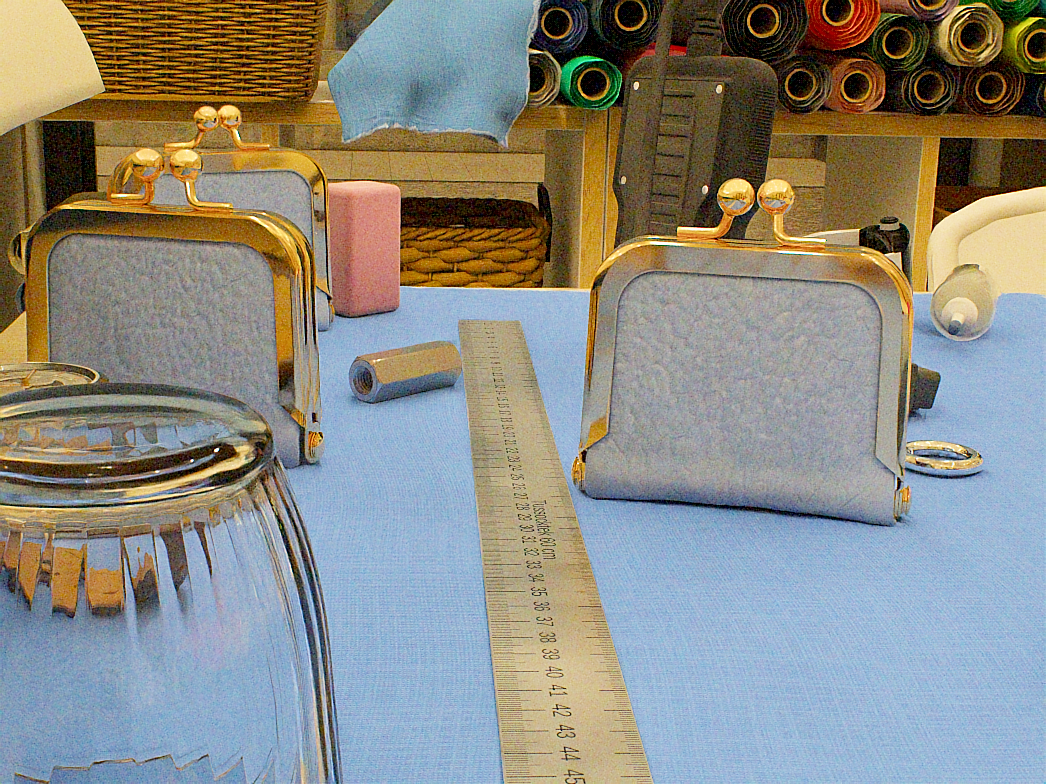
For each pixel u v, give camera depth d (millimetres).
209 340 508
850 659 377
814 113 1813
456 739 331
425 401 602
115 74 1671
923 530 470
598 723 338
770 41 1712
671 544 452
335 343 696
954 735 339
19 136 2101
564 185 1965
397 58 1616
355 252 740
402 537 452
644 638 386
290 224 505
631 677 363
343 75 1618
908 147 1883
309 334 508
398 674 362
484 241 1834
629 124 676
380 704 346
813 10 1723
